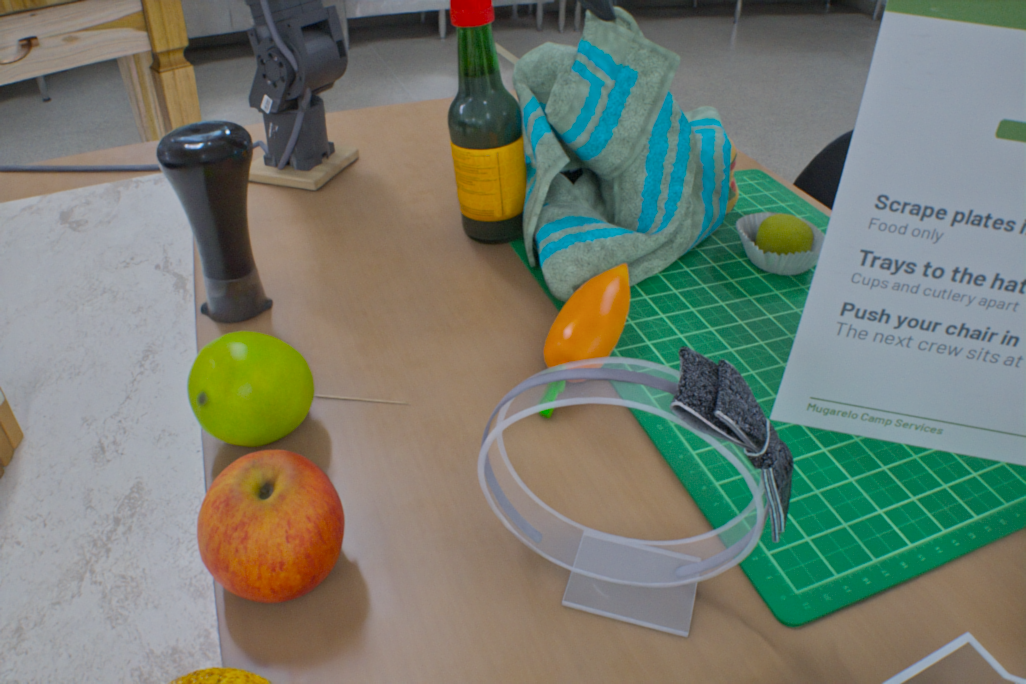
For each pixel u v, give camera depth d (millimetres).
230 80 3403
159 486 390
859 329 379
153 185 704
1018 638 312
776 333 502
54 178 733
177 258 588
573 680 306
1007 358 362
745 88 3293
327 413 442
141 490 388
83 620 321
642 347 489
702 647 317
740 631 323
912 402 396
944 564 347
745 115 2990
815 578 341
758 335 500
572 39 3938
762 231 568
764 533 365
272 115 669
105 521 369
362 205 663
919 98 302
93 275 568
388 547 363
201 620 325
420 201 669
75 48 1472
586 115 532
